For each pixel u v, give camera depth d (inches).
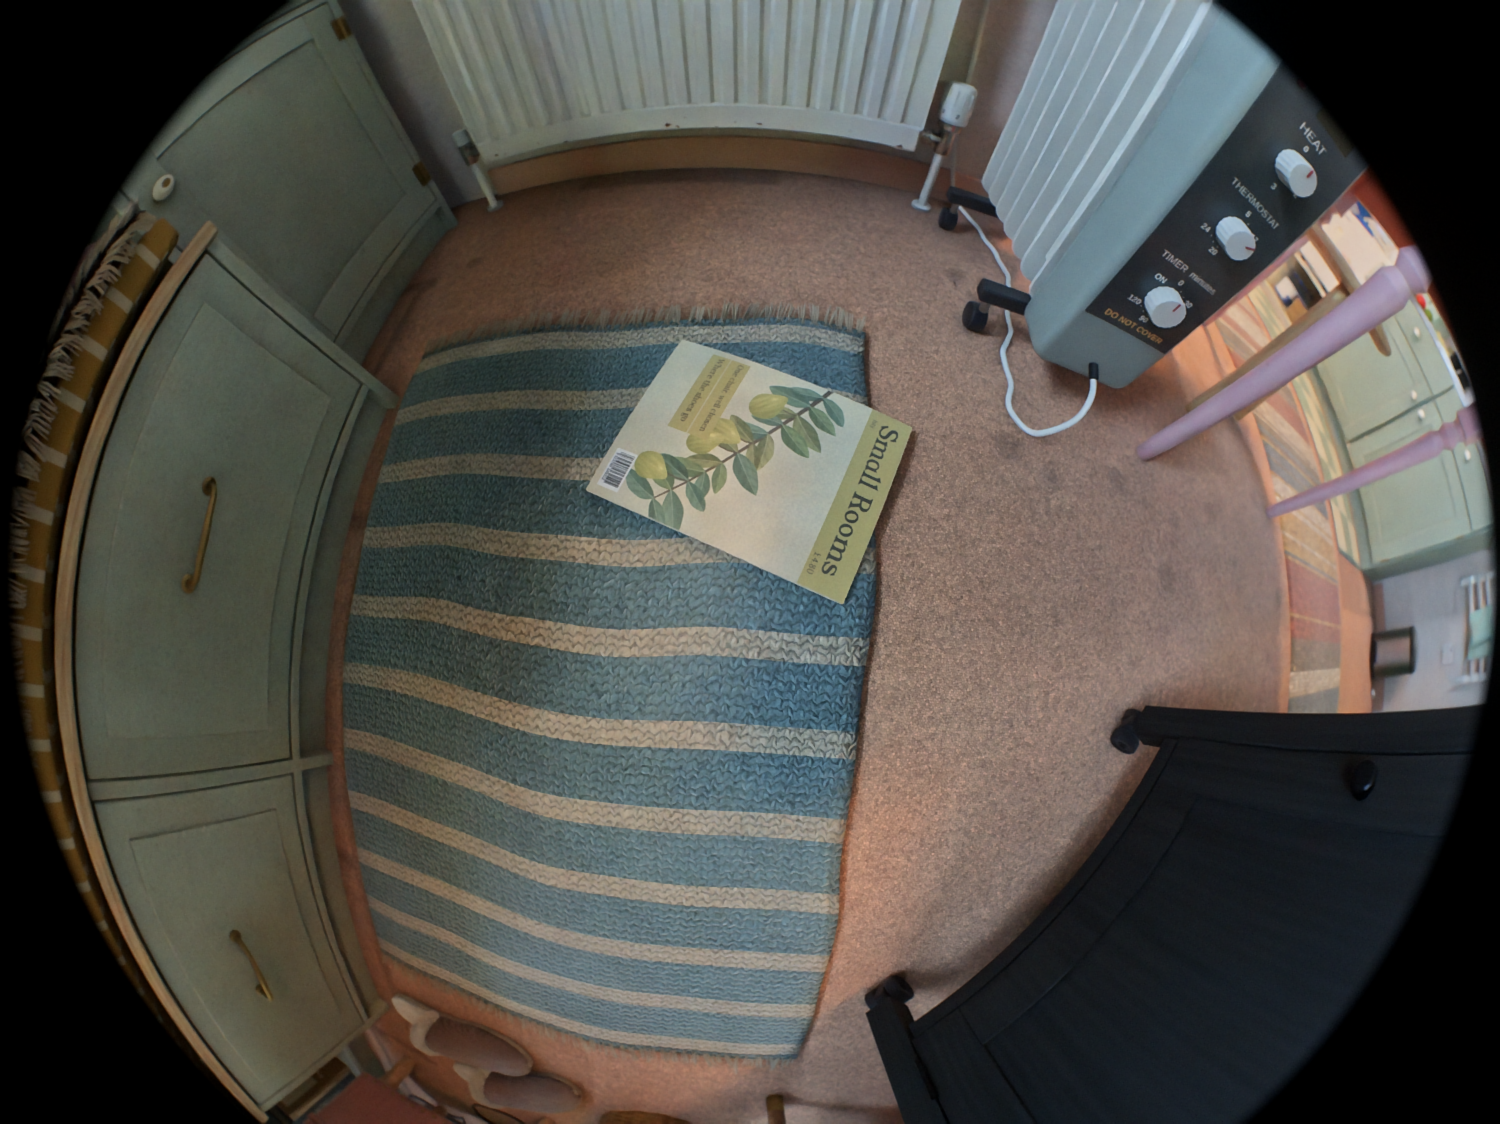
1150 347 10.90
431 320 18.65
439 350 17.61
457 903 12.94
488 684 14.91
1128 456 17.36
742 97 13.39
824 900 13.42
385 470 16.39
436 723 14.51
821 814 14.09
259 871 6.75
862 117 13.77
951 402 17.48
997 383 17.78
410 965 11.56
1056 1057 4.03
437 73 7.93
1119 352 12.06
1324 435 20.60
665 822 14.11
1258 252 3.70
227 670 7.98
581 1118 9.68
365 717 14.25
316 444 12.49
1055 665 15.44
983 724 15.05
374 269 15.35
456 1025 10.46
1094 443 17.39
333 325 14.15
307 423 11.54
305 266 10.14
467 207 21.22
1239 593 16.08
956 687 15.32
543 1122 8.70
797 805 14.15
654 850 13.91
